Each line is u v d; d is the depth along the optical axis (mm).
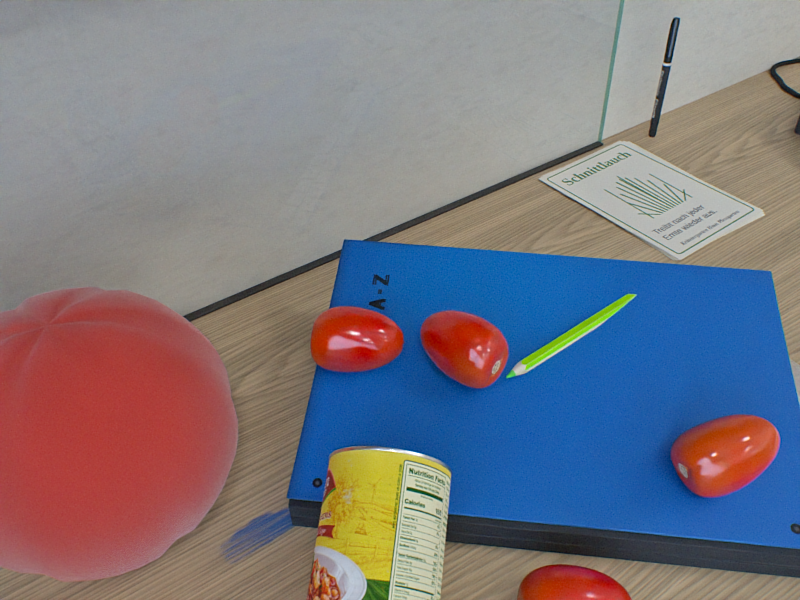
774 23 997
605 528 477
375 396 547
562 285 597
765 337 560
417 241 766
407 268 613
